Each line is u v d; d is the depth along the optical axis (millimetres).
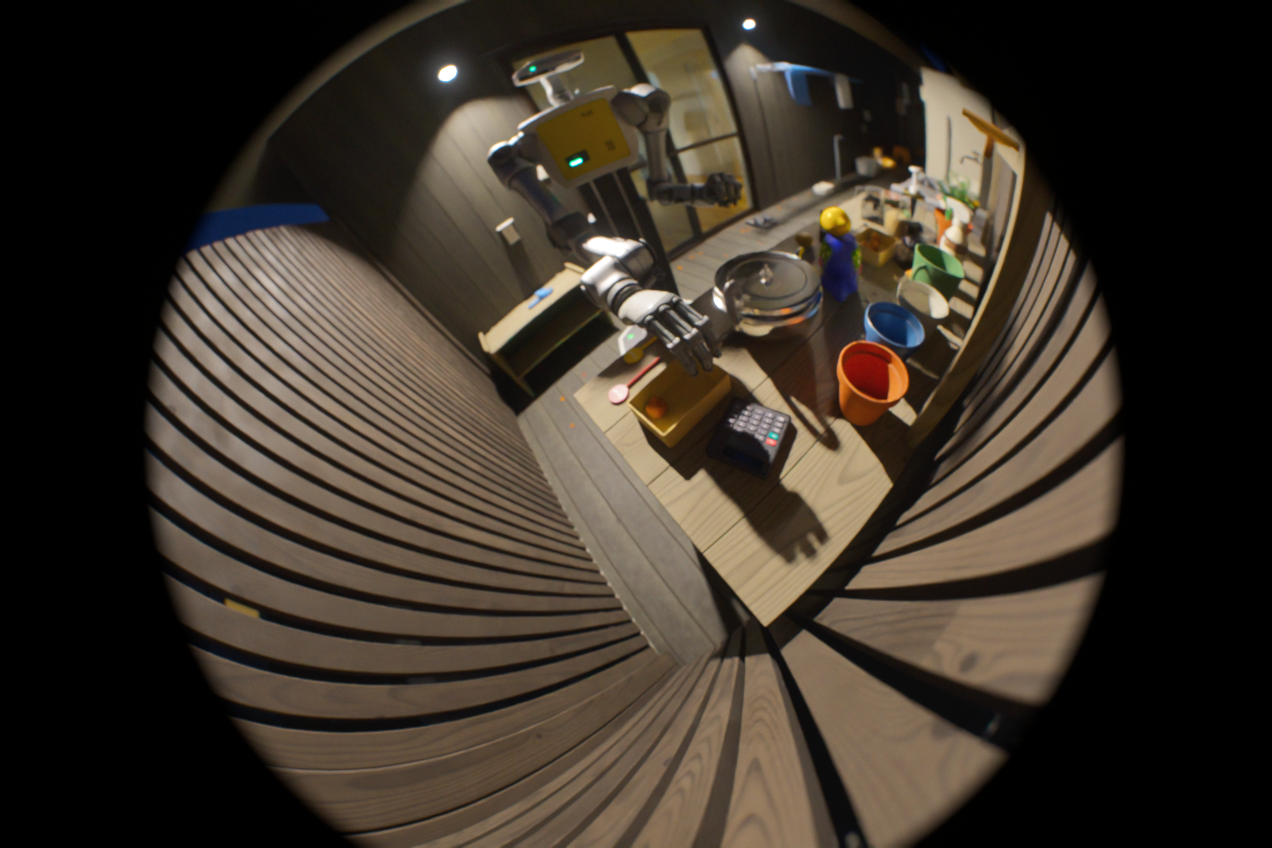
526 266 1623
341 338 534
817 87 1183
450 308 1506
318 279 487
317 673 743
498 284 1596
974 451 180
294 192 619
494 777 179
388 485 472
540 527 1024
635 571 1206
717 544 388
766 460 402
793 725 126
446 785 125
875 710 72
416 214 1010
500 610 527
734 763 134
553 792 178
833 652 178
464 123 777
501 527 790
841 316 474
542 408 1882
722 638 954
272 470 208
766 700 189
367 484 414
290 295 342
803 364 462
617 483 1436
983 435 166
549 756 271
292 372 314
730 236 2134
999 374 171
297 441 287
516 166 558
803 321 408
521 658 457
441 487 652
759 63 941
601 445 1581
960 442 240
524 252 1552
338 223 704
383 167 695
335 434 387
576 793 160
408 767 113
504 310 1735
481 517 732
